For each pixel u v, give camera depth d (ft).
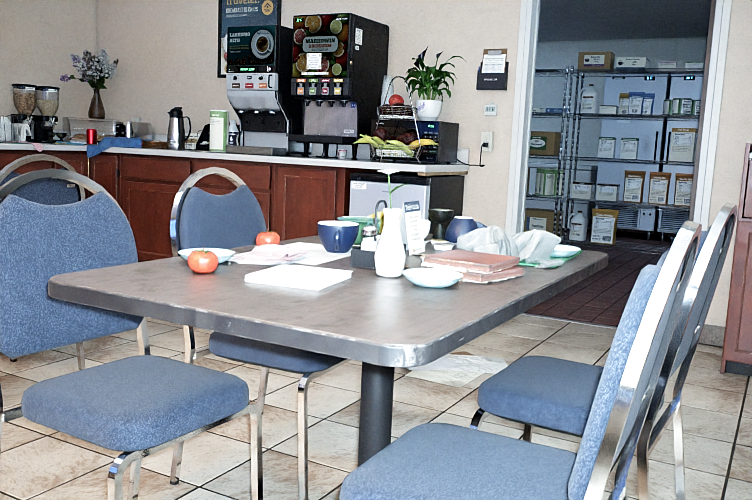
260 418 5.816
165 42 19.104
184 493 7.046
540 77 34.056
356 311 3.900
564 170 23.691
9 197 5.377
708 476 7.945
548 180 24.209
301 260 5.474
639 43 31.860
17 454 7.724
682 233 3.401
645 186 29.720
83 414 4.880
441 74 14.839
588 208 31.551
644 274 3.297
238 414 5.590
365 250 5.226
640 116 23.443
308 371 6.533
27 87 17.906
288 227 15.489
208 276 4.690
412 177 13.905
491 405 5.688
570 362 6.455
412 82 14.917
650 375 4.377
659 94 29.126
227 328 3.721
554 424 5.438
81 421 4.865
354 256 5.269
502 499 3.865
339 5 16.537
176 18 18.847
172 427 4.929
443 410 9.574
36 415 5.105
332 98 15.054
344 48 14.632
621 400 3.133
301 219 15.310
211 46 18.394
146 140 18.909
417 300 4.247
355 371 11.046
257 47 15.648
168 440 4.919
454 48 15.334
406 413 9.408
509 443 4.612
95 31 20.234
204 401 5.209
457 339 3.630
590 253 6.576
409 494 3.891
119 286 4.264
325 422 8.986
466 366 11.472
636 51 31.950
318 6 16.801
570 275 5.442
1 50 17.937
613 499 4.396
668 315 4.187
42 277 5.491
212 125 16.404
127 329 6.140
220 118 16.361
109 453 7.847
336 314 3.812
